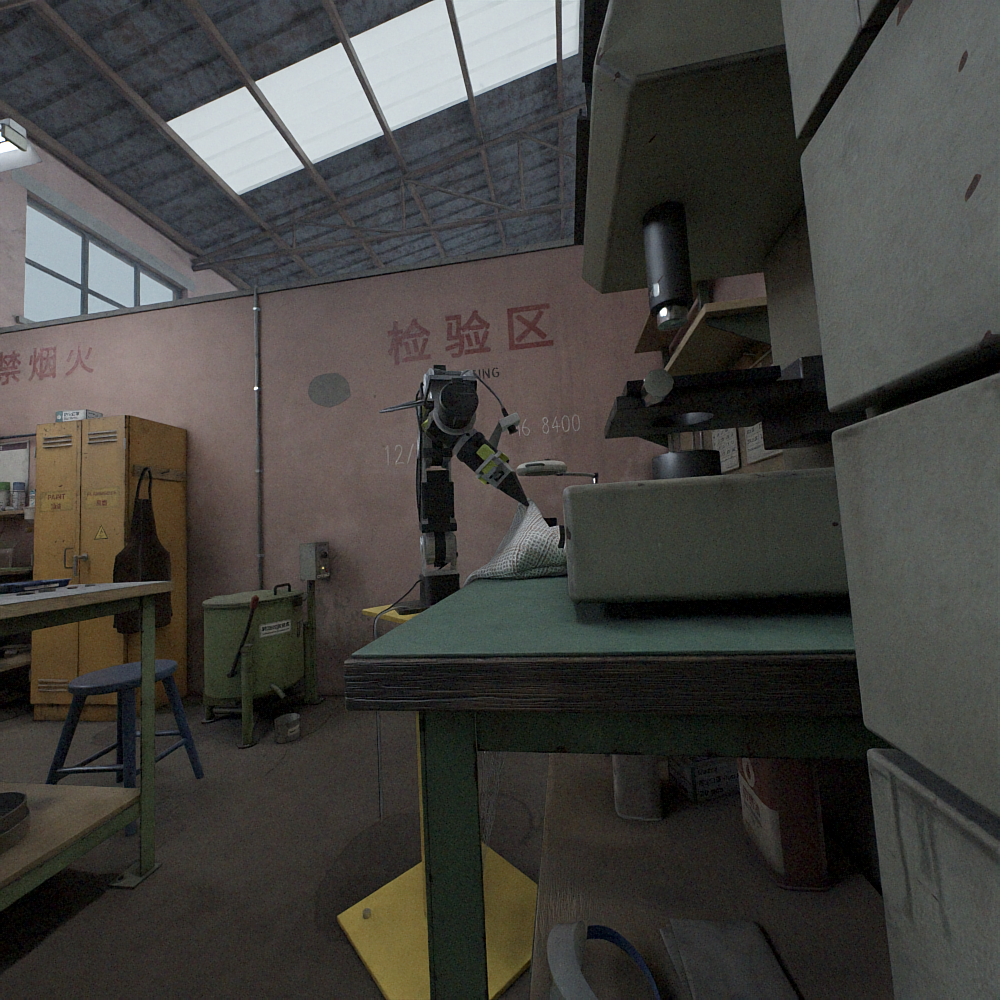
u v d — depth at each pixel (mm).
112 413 2794
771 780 830
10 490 2878
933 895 165
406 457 2456
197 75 4164
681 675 253
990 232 127
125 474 2302
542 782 1497
